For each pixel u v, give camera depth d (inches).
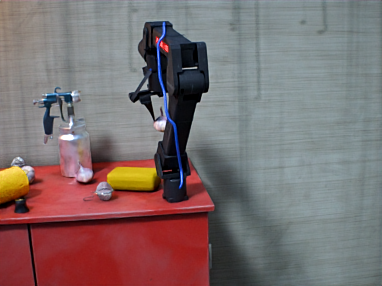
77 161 69.39
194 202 60.27
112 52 73.57
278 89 77.59
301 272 84.31
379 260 85.79
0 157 74.58
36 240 58.13
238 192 80.10
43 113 74.10
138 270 60.34
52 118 69.22
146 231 59.48
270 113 78.19
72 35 72.40
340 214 83.04
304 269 84.26
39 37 71.88
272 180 80.38
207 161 78.50
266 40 75.89
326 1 75.76
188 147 77.71
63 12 71.60
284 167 80.19
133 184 63.66
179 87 52.76
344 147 80.77
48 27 71.76
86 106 74.67
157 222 59.42
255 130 78.44
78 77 73.69
